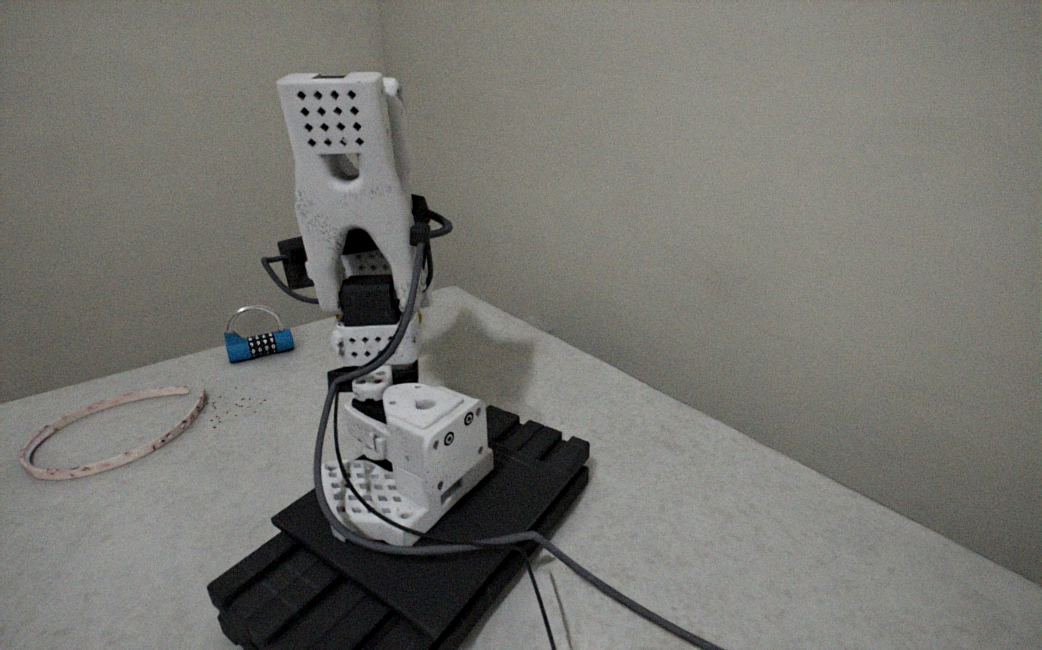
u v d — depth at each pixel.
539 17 0.686
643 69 0.581
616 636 0.298
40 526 0.381
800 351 0.521
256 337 0.610
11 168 0.779
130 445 0.467
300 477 0.425
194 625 0.308
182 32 0.851
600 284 0.725
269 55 0.934
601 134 0.653
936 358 0.430
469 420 0.304
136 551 0.359
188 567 0.346
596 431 0.474
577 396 0.528
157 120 0.866
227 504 0.398
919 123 0.399
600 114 0.646
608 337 0.740
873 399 0.478
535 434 0.406
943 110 0.386
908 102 0.401
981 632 0.296
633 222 0.649
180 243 0.940
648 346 0.683
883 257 0.442
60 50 0.772
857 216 0.450
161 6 0.825
